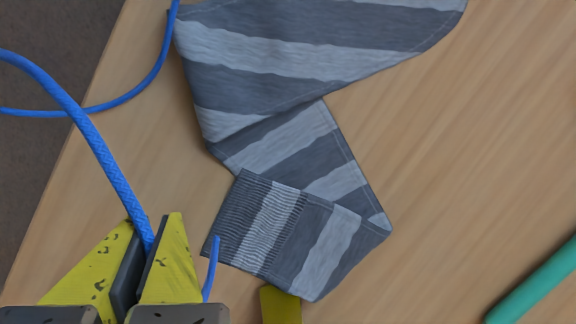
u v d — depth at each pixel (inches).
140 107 9.17
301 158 9.72
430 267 11.40
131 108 9.16
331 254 10.55
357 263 10.64
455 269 11.50
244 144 9.59
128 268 3.80
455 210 10.84
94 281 3.58
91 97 9.00
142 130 9.35
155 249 3.95
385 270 11.30
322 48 8.98
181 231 4.11
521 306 11.41
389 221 10.66
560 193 10.95
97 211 9.93
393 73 9.43
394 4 8.81
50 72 36.83
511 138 10.27
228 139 9.47
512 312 11.48
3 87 36.90
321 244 10.54
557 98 10.01
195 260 10.65
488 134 10.17
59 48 36.21
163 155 9.60
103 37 36.22
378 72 9.39
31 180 40.08
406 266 11.32
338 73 9.20
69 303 3.39
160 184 9.84
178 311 3.19
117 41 8.66
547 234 11.38
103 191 9.77
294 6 8.49
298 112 9.44
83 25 35.75
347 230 10.36
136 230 4.06
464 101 9.82
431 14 8.96
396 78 9.47
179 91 9.13
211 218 10.27
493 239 11.27
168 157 9.63
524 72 9.70
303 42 8.81
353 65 9.19
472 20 9.18
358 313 11.73
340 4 8.72
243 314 11.38
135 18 8.53
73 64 36.77
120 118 9.22
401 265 11.29
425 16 8.96
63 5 35.07
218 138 8.92
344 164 10.00
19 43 35.78
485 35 9.32
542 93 9.93
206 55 8.34
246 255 10.63
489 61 9.53
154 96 9.12
